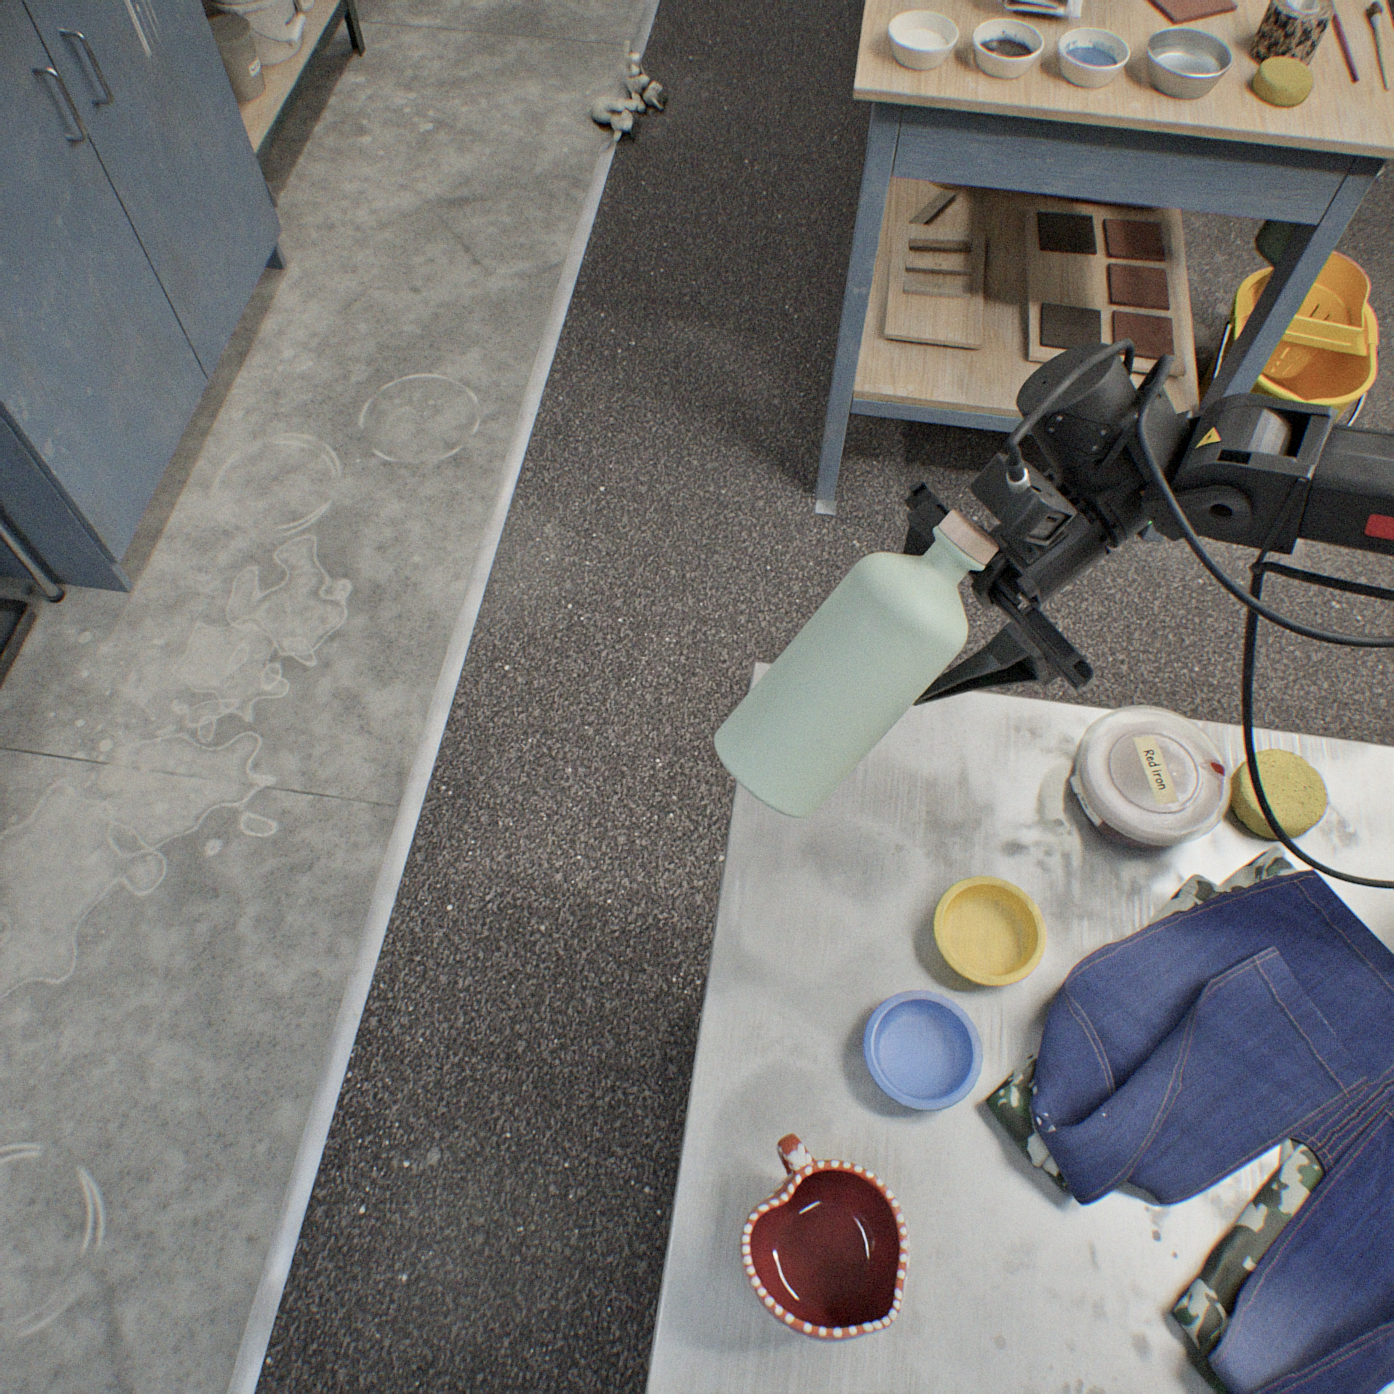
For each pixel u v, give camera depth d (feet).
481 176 8.802
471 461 7.400
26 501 6.163
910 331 6.529
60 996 5.683
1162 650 6.748
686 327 8.017
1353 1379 2.288
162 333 6.715
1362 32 5.030
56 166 5.582
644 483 7.326
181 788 6.249
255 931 5.860
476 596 6.876
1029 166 5.067
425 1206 5.235
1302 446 1.995
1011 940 2.836
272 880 5.996
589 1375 4.910
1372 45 4.982
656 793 6.265
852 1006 2.759
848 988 2.781
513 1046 5.594
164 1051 5.559
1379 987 2.774
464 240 8.439
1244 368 5.857
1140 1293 2.458
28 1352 4.918
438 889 5.984
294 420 7.561
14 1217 5.183
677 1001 5.710
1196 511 2.099
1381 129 4.683
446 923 5.894
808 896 2.895
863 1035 2.726
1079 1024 2.635
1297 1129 2.604
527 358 7.854
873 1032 2.657
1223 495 2.039
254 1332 4.965
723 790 6.278
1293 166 4.872
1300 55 4.789
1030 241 6.920
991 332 6.644
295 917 5.899
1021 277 6.876
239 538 7.082
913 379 6.453
